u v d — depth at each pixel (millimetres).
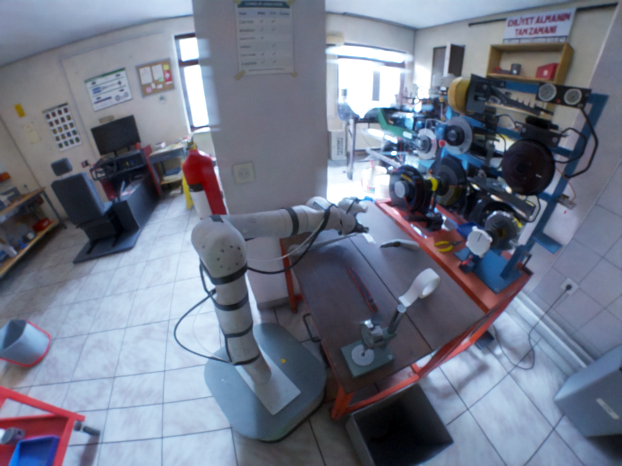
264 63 668
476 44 2098
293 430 818
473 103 866
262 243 1147
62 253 1957
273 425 651
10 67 1327
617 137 514
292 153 926
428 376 1005
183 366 1077
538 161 658
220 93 685
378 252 844
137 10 1491
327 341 559
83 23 1316
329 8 2356
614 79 454
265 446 765
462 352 1083
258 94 735
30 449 423
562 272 893
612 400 441
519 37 1526
